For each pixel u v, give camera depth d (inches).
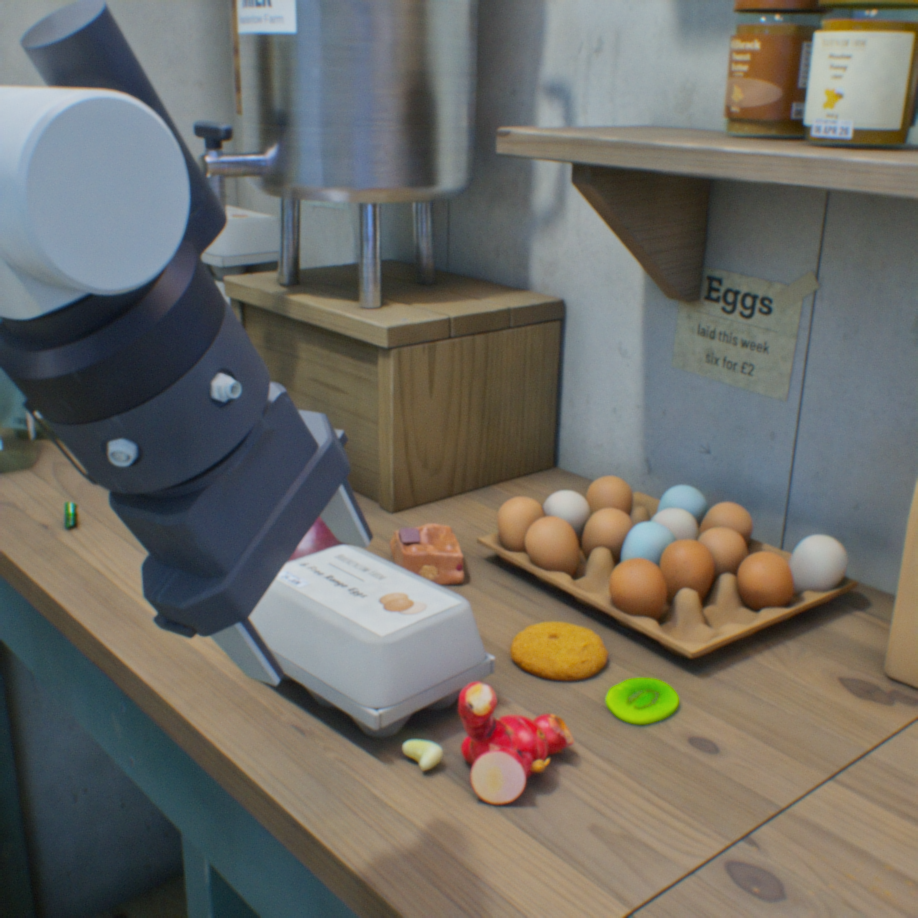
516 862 23.88
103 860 70.22
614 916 22.42
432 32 39.16
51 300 15.17
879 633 34.18
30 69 54.57
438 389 42.10
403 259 53.14
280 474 19.87
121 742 33.47
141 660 31.51
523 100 44.99
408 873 23.46
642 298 42.41
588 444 46.25
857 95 28.83
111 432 16.84
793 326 37.59
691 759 27.63
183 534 18.39
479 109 47.04
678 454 42.66
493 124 46.59
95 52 15.62
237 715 28.98
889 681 31.46
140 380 16.37
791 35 31.68
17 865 63.00
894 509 36.19
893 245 34.34
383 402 41.14
